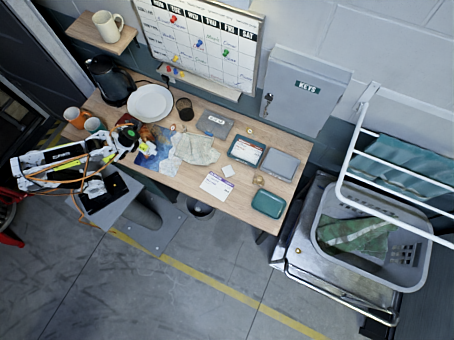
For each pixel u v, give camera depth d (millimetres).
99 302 1849
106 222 1200
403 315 1459
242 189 1235
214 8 865
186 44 1079
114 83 1279
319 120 1033
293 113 1066
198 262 1948
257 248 1987
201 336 1778
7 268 1926
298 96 965
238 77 1118
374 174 1069
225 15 870
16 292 1869
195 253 1971
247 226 2046
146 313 1826
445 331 1158
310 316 1825
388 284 1031
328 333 1789
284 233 1880
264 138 1333
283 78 918
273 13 805
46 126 2390
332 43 806
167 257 1959
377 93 883
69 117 1306
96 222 1200
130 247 1984
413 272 1090
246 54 982
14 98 2116
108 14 1060
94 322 1805
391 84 842
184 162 1283
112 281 1898
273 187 1240
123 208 1224
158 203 2094
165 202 2098
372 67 818
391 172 1028
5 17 1060
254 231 2032
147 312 1828
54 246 1984
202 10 893
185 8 917
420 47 704
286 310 1838
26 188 888
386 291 1236
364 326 1805
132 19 1111
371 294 1231
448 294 1226
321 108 968
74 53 1623
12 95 2089
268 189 1236
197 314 1826
